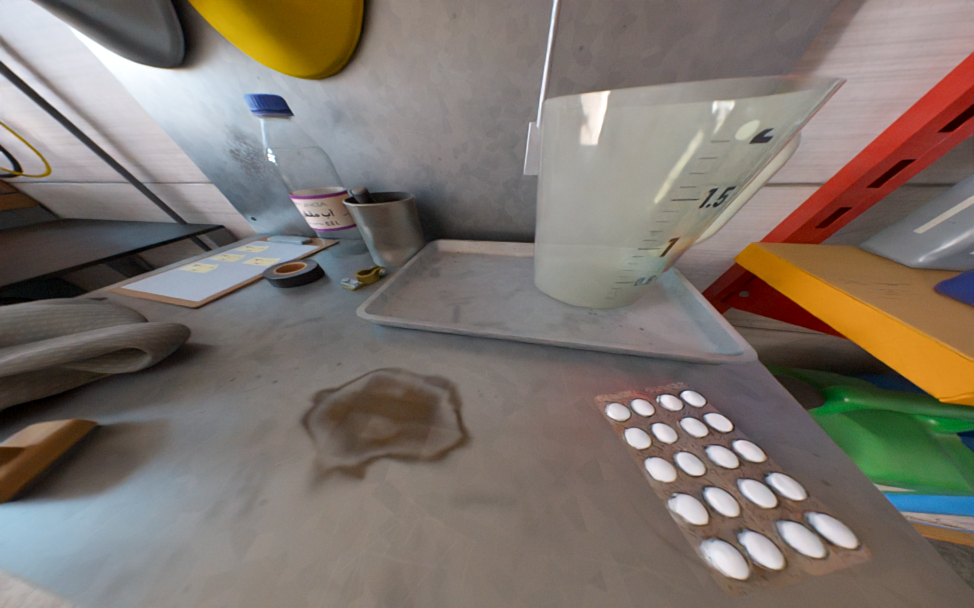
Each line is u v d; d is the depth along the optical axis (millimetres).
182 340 198
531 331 207
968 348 140
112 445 139
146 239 397
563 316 223
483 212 330
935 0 157
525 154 264
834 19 169
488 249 342
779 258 246
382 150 288
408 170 302
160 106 295
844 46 177
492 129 251
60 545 105
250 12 185
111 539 106
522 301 244
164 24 219
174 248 565
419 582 93
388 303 242
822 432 135
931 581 90
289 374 179
